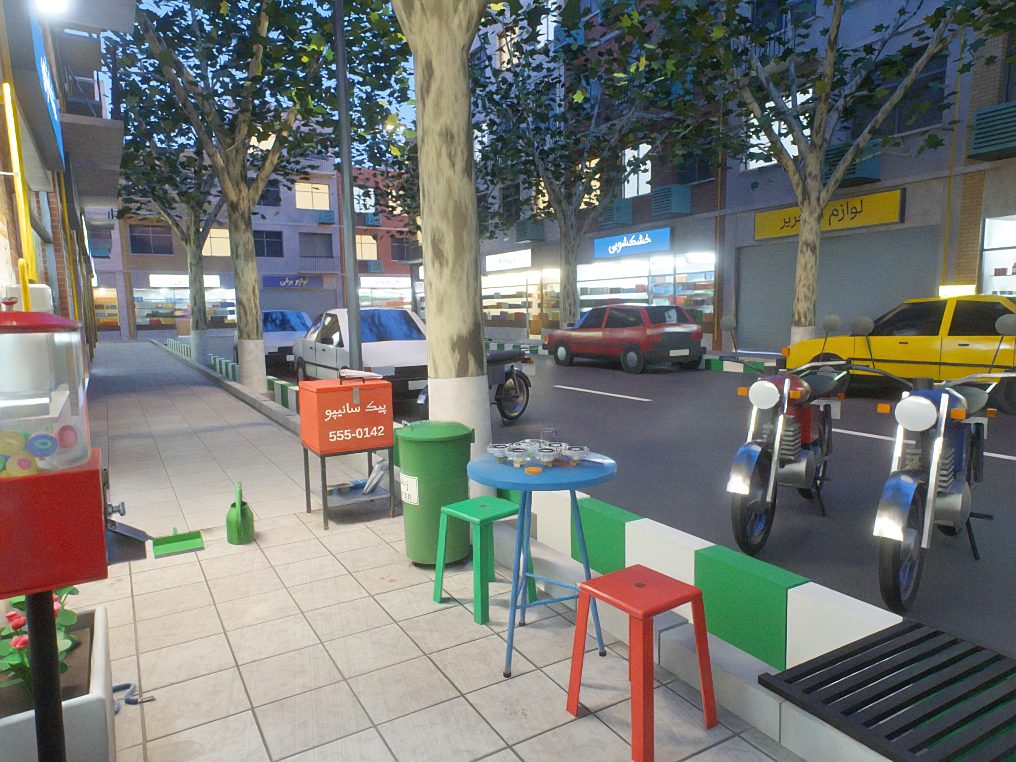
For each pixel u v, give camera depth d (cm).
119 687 234.9
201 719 217.6
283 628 276.9
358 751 199.7
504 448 246.4
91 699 160.5
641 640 190.4
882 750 175.9
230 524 376.2
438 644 260.8
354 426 400.4
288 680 238.3
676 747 198.9
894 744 176.5
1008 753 175.8
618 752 196.8
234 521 375.0
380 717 215.6
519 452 238.4
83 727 160.0
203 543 375.5
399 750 199.5
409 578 324.4
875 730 182.4
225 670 246.2
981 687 204.5
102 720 161.8
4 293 293.0
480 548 275.4
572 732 206.2
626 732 206.0
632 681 193.3
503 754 197.0
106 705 163.0
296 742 204.5
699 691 226.9
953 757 174.4
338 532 393.7
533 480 221.7
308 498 431.0
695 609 203.2
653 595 200.8
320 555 357.8
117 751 204.0
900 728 183.8
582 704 220.6
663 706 218.7
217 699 228.2
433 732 207.4
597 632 249.0
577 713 215.5
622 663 244.7
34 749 155.6
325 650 258.7
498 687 230.7
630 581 211.1
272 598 305.8
